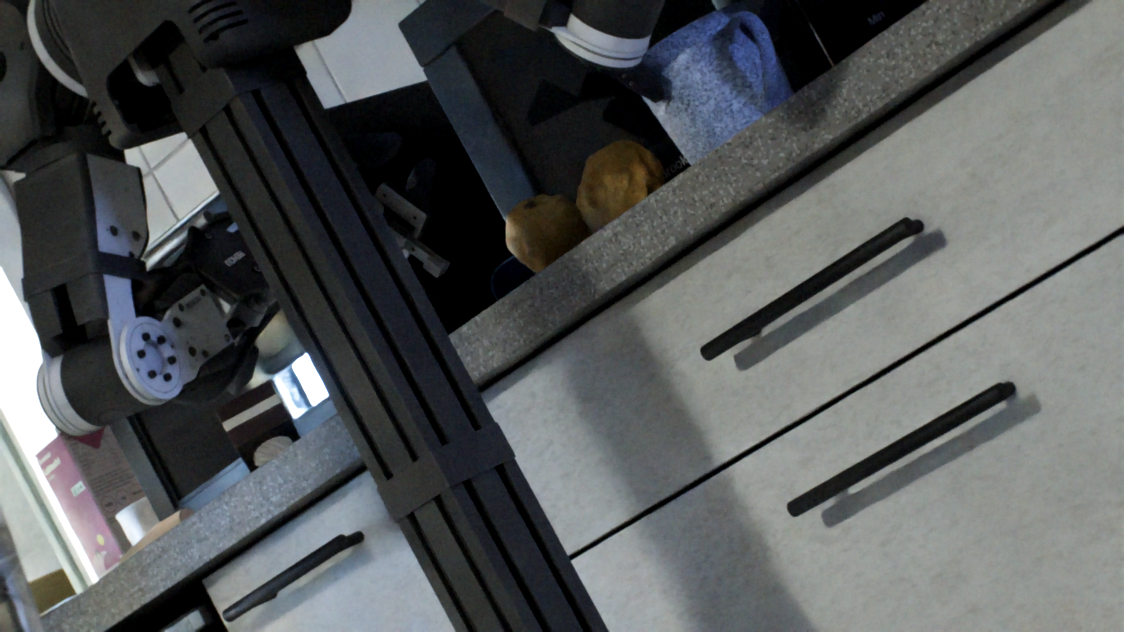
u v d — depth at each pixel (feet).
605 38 5.882
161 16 6.105
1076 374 6.389
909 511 6.745
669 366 7.069
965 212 6.461
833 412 6.808
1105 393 6.356
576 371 7.251
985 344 6.512
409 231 7.324
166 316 6.525
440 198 8.539
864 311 6.687
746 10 6.945
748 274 6.860
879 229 6.609
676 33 6.883
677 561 7.201
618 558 7.315
